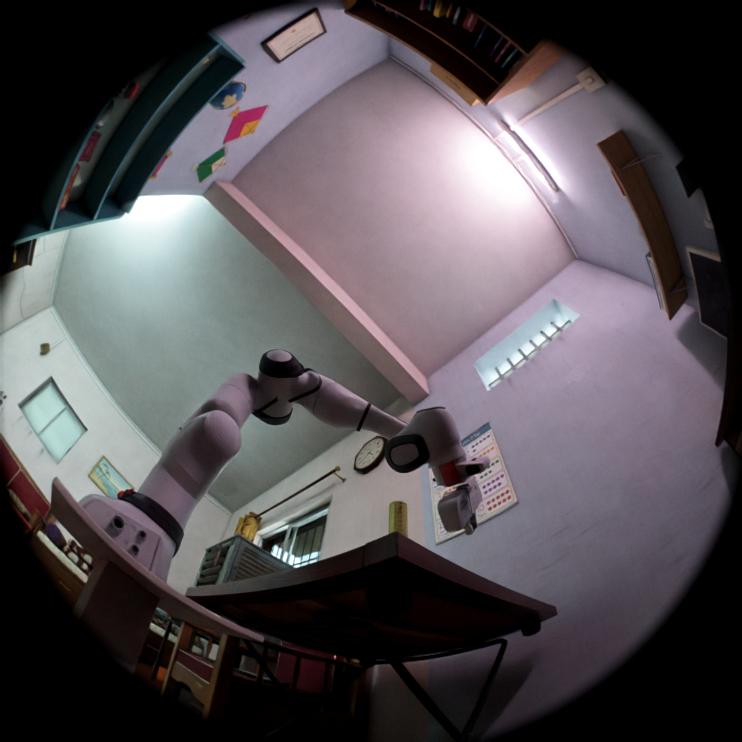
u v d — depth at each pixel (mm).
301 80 1085
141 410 2949
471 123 1529
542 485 1053
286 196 1909
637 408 858
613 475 792
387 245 2073
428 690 581
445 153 1693
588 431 1031
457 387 2097
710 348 578
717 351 535
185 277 2205
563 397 1281
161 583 207
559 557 748
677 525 419
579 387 1229
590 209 1217
